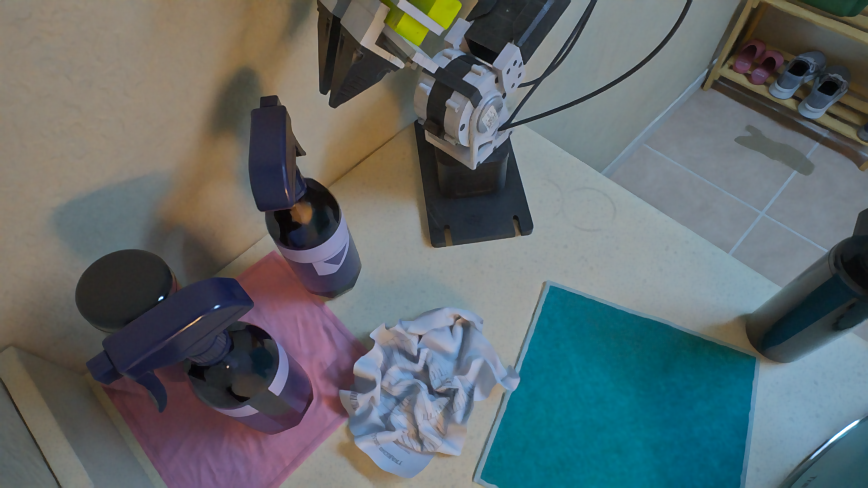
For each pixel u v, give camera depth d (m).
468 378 0.506
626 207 0.633
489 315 0.568
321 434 0.511
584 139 1.359
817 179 1.742
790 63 1.854
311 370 0.545
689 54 1.625
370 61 0.365
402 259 0.611
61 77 0.370
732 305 0.560
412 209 0.647
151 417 0.528
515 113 0.565
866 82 1.824
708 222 1.676
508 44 0.497
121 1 0.369
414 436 0.503
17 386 0.447
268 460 0.501
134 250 0.371
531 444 0.495
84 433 0.456
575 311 0.563
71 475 0.407
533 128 1.062
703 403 0.506
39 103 0.370
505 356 0.543
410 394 0.516
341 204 0.657
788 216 1.673
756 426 0.495
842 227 1.642
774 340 0.499
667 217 0.625
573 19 0.900
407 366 0.522
